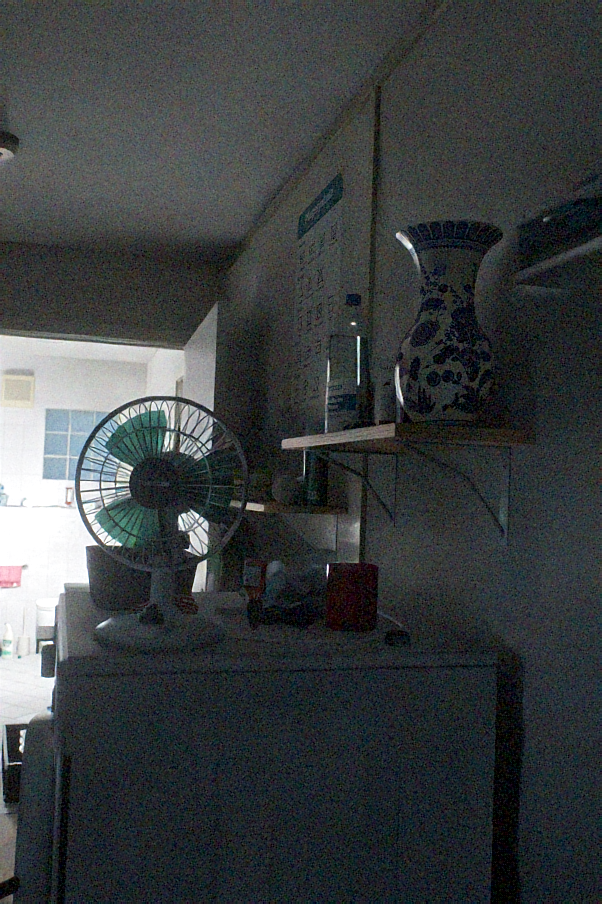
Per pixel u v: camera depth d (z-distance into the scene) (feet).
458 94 4.857
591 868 3.315
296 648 3.637
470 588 4.417
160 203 9.551
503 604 4.082
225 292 11.879
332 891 3.520
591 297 3.516
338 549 6.527
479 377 3.901
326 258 7.206
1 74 6.564
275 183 8.768
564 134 3.771
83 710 3.266
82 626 3.956
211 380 8.907
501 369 4.219
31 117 7.348
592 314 3.504
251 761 3.442
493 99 4.440
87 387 22.643
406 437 3.689
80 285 11.585
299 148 7.820
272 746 3.473
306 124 7.287
